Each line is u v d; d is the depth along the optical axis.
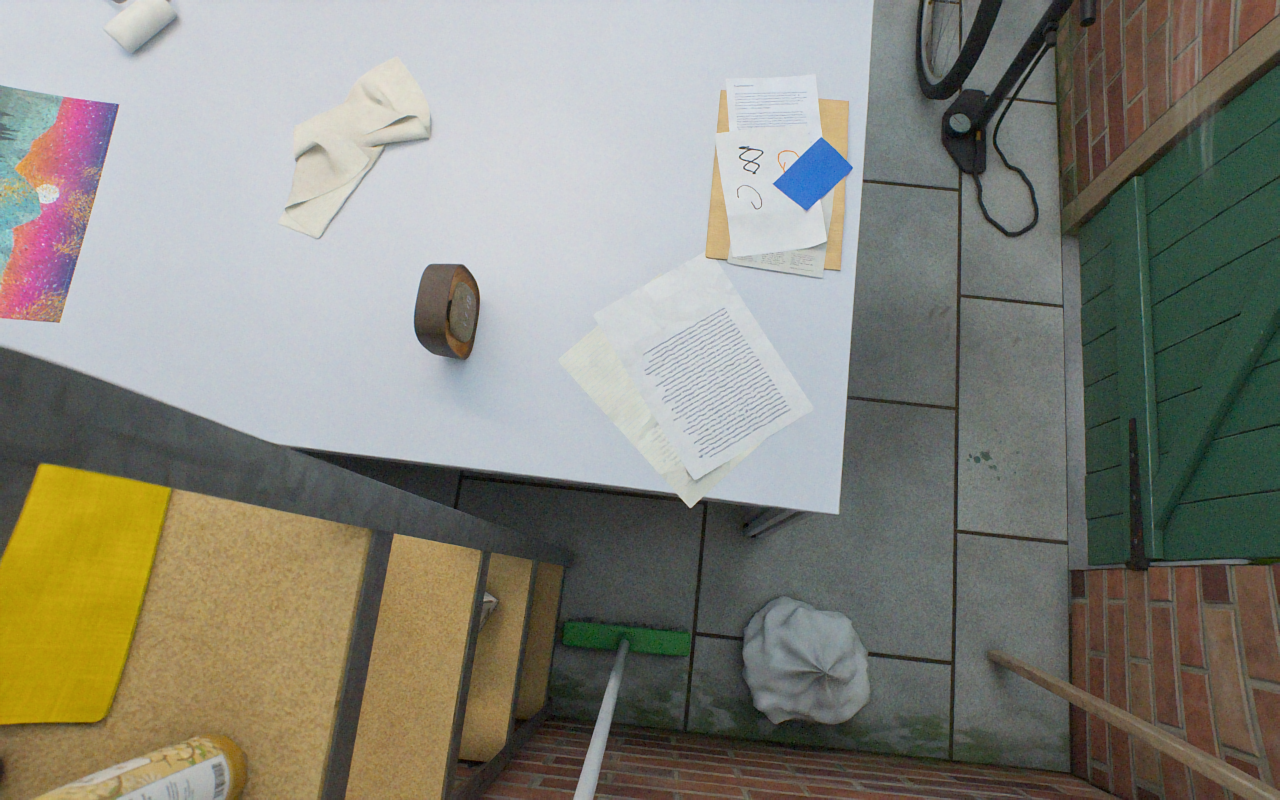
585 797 0.832
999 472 1.848
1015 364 1.913
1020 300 1.957
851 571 1.791
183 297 1.137
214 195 1.178
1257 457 1.270
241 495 0.387
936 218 2.010
